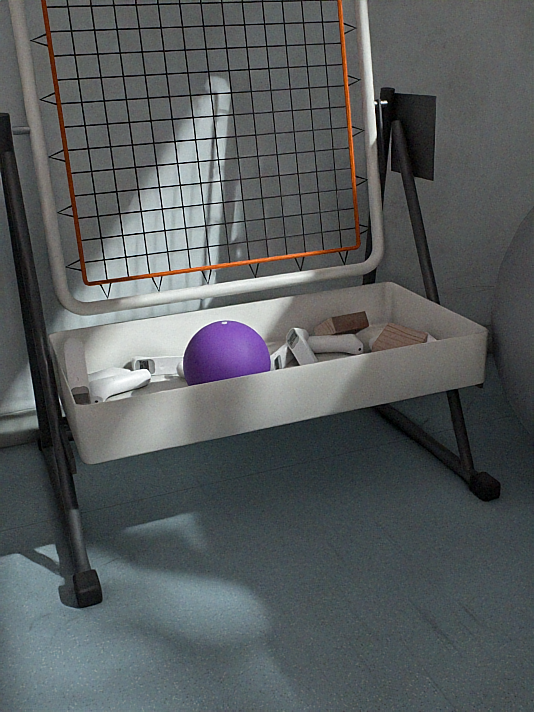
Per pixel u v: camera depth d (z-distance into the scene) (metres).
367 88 1.743
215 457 1.898
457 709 1.154
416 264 2.263
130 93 1.835
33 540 1.604
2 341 1.915
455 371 1.533
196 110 1.902
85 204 1.880
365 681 1.212
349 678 1.219
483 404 2.109
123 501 1.729
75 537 1.460
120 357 1.702
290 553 1.526
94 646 1.309
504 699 1.167
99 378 1.580
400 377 1.491
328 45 1.965
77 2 1.734
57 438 1.470
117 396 1.579
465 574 1.444
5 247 1.847
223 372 1.417
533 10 2.135
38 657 1.290
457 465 1.753
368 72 1.737
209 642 1.306
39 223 1.857
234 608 1.383
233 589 1.432
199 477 1.812
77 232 1.589
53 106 1.785
